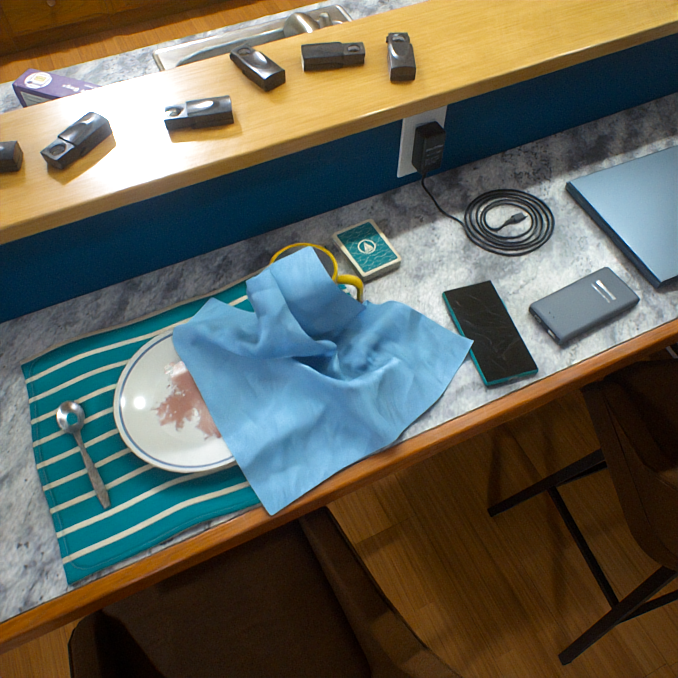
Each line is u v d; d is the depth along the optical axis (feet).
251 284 2.305
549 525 5.539
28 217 2.166
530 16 2.855
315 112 2.478
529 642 5.020
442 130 2.747
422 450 2.319
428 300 2.694
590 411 3.764
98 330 2.600
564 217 2.963
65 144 2.293
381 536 5.491
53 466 2.269
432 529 5.523
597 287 2.663
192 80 2.597
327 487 2.233
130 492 2.219
